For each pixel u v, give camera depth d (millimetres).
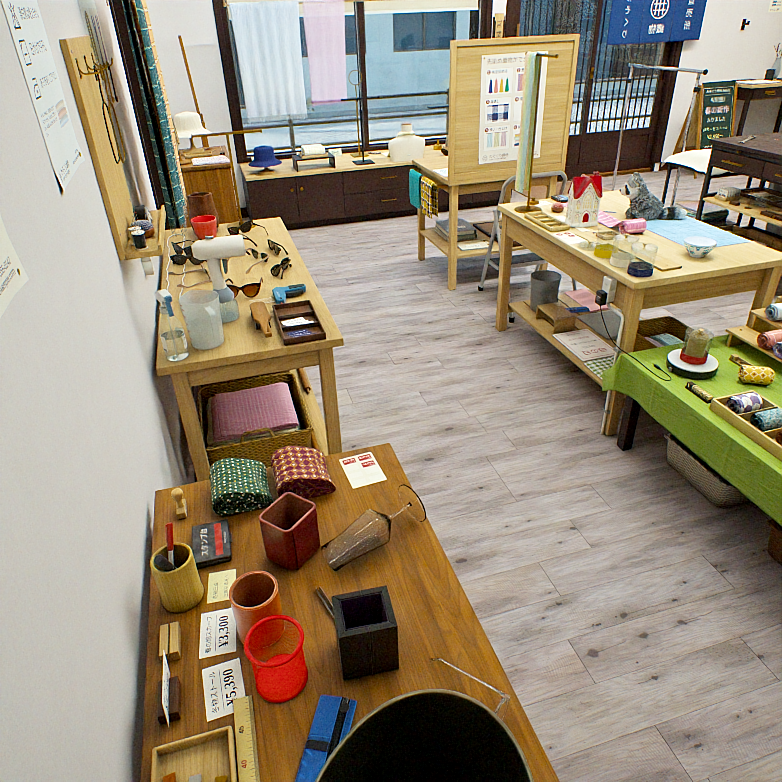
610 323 3269
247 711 919
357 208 5521
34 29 1098
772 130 7129
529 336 3567
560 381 3128
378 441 2743
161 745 863
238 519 1276
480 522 2289
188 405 1863
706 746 1574
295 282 2268
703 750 1566
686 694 1694
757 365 2339
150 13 4911
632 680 1734
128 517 1154
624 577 2046
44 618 667
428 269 4548
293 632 1038
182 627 1054
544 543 2188
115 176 1671
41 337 834
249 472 1326
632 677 1742
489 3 5576
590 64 6161
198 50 5127
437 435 2767
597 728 1623
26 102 975
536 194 6242
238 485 1281
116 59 2368
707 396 2127
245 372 1869
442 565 1152
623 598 1974
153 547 1217
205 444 2162
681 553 2127
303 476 1298
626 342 2472
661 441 2672
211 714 919
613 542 2181
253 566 1166
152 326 1990
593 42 6057
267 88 5148
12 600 597
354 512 1282
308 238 5280
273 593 983
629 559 2112
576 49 3595
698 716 1641
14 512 640
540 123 3761
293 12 4934
